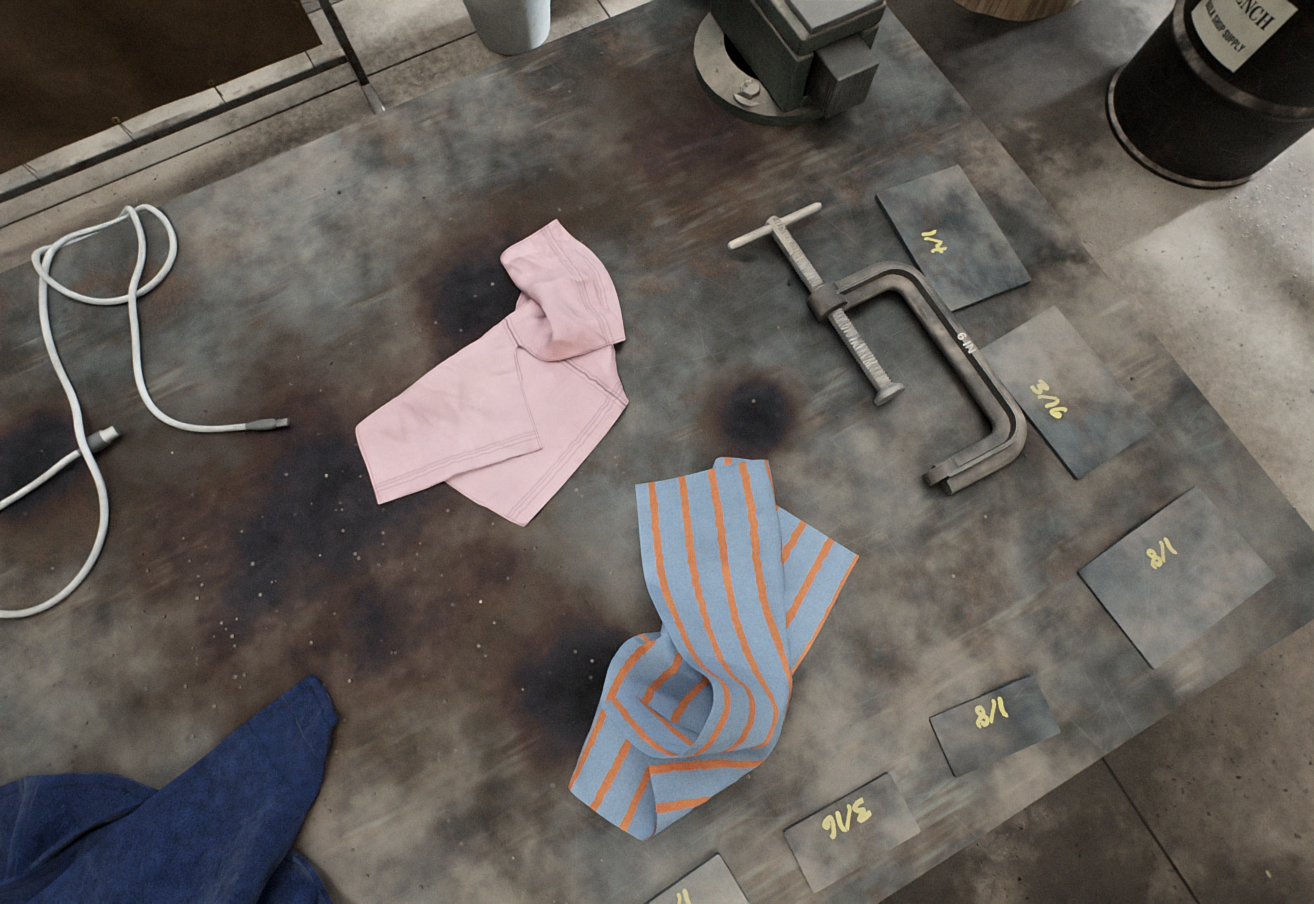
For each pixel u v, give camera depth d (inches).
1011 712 21.83
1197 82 60.81
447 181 27.28
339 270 26.15
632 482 23.94
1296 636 56.51
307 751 21.02
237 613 22.61
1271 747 54.14
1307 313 64.72
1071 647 22.52
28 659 22.16
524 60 28.98
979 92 71.51
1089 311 25.90
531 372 24.92
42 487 23.74
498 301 25.81
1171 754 53.94
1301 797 53.16
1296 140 63.89
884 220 26.91
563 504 23.71
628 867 20.67
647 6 29.85
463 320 25.58
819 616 22.69
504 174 27.38
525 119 28.13
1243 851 52.10
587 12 74.13
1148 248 66.53
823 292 24.61
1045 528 23.60
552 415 24.49
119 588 22.81
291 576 22.96
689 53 29.14
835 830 20.80
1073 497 23.91
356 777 21.28
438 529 23.44
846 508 23.74
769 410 24.69
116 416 24.48
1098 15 74.55
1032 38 73.58
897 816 20.93
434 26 73.50
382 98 70.80
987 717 21.77
